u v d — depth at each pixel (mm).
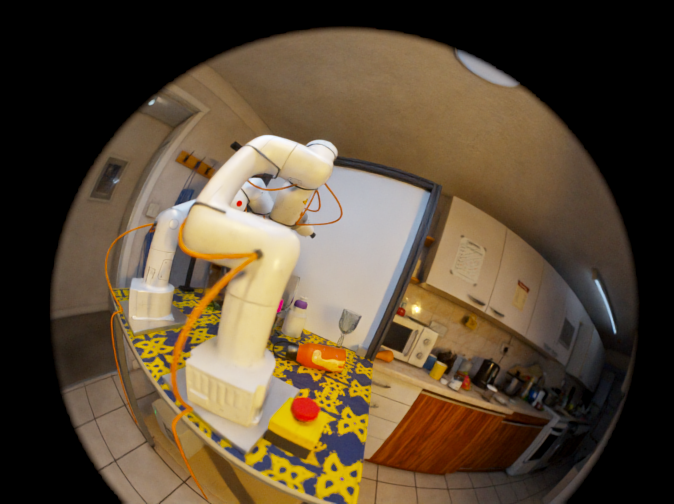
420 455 953
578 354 891
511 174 566
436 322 1394
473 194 1029
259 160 205
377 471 1002
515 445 867
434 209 612
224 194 173
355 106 593
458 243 1017
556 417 692
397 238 691
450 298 1231
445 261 1049
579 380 810
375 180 674
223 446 162
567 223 462
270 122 824
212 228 161
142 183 609
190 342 331
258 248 192
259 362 252
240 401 193
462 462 902
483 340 1327
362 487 825
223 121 560
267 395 286
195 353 199
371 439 997
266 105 592
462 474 989
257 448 188
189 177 671
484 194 943
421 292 1393
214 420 183
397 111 552
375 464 1072
